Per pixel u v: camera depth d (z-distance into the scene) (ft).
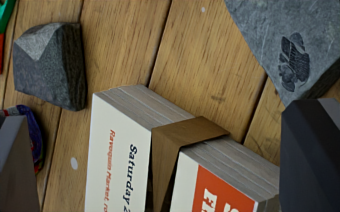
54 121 2.771
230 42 1.956
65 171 2.775
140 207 2.106
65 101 2.526
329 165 0.314
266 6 1.704
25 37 2.632
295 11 1.640
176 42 2.130
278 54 1.703
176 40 2.129
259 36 1.738
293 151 0.367
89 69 2.516
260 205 1.733
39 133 2.798
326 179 0.308
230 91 1.990
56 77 2.502
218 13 1.971
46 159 2.877
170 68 2.173
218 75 2.016
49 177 2.885
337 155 0.321
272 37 1.707
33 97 2.869
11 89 3.008
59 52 2.464
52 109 2.767
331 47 1.577
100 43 2.436
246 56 1.919
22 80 2.711
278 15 1.681
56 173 2.834
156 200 2.035
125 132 2.096
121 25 2.326
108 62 2.419
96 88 2.503
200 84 2.081
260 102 1.909
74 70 2.499
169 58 2.168
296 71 1.667
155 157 2.002
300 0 1.621
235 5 1.782
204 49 2.042
